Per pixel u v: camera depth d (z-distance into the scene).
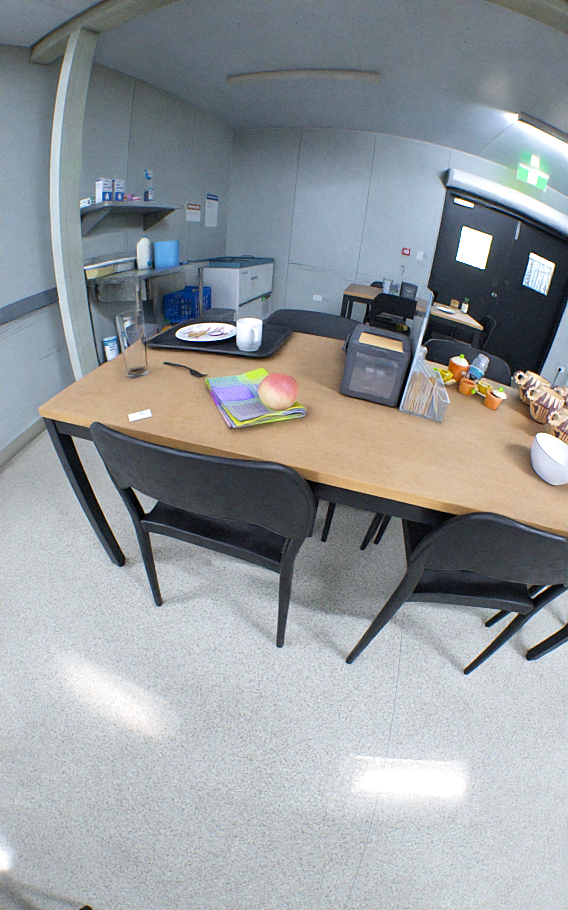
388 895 0.292
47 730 0.589
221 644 0.959
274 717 0.787
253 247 3.368
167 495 0.563
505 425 0.778
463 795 0.547
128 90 0.905
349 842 0.467
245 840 0.465
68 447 0.742
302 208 2.918
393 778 0.630
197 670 0.877
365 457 0.589
